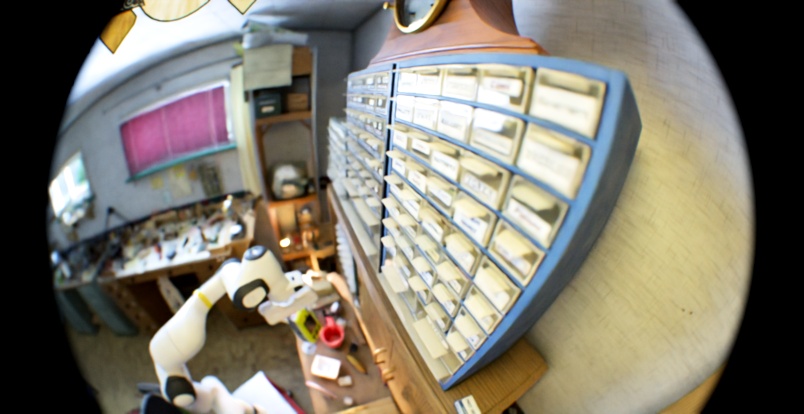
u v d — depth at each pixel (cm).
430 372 36.6
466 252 22.7
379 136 38.9
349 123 58.5
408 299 42.2
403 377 47.4
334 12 79.7
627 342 20.8
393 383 60.8
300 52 87.5
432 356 38.7
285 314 61.6
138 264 74.6
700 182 8.4
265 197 122.9
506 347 32.5
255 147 103.7
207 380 46.4
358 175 56.9
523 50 13.5
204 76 85.3
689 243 11.2
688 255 11.3
